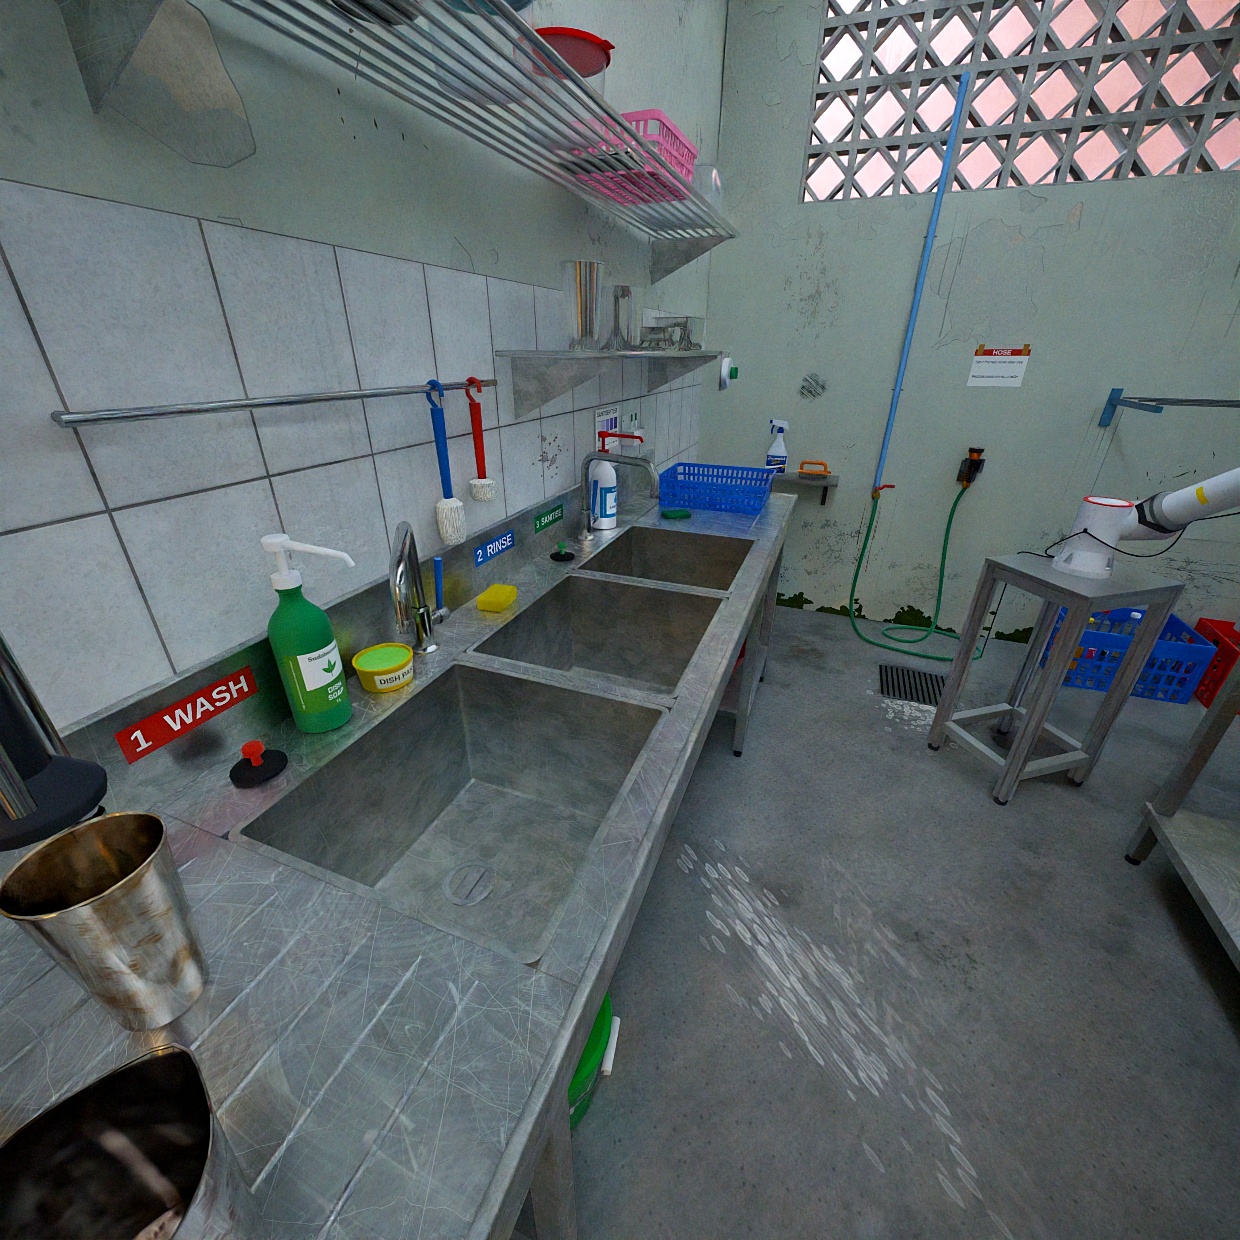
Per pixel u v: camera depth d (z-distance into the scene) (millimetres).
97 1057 444
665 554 1801
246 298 713
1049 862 1653
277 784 726
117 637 643
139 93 584
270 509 792
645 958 1383
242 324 713
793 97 2338
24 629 565
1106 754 2098
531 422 1411
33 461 550
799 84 2314
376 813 875
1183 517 1509
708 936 1436
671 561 1803
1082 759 1869
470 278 1104
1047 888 1572
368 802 854
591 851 634
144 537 651
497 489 1319
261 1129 407
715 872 1610
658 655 1405
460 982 502
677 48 1889
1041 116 2130
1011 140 2184
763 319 2713
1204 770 2022
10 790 295
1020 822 1792
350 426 896
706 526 1796
